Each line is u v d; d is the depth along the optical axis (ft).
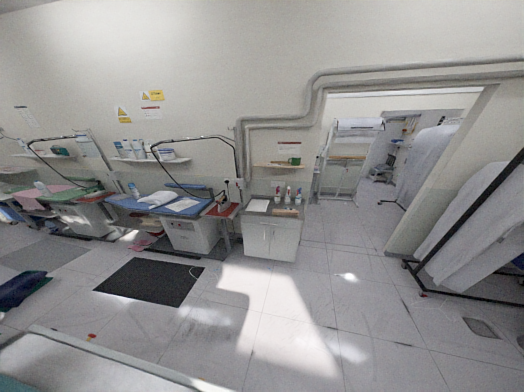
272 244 6.071
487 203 3.975
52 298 5.465
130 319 4.840
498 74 3.411
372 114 9.528
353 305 5.128
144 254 7.282
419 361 3.908
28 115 6.818
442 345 4.182
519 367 3.791
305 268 6.463
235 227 7.984
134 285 5.853
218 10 3.872
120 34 4.553
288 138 5.150
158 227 6.728
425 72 3.722
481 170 4.212
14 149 8.224
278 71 4.272
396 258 6.877
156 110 5.539
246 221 5.688
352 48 3.754
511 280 5.859
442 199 5.195
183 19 4.095
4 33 5.195
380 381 3.615
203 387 2.171
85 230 7.997
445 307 5.037
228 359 3.987
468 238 4.306
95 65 5.153
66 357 2.494
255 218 5.518
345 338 4.345
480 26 3.216
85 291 5.682
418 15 3.300
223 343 4.280
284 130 5.044
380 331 4.480
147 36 4.448
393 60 3.723
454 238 4.668
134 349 4.189
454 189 4.958
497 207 3.764
